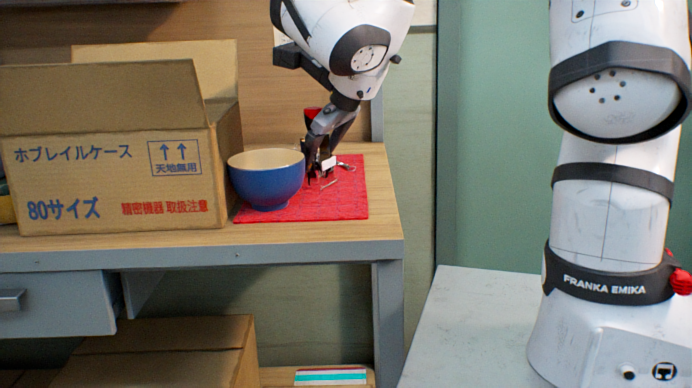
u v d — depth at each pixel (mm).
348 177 1104
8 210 932
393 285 876
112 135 843
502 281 828
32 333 886
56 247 848
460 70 1381
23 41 1312
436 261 1491
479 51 1366
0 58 1325
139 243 850
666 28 441
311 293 1536
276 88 1345
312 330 1573
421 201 1450
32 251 836
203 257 837
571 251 573
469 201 1489
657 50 425
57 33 1306
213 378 1137
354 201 975
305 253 835
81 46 1080
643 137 539
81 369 1182
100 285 859
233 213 953
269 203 925
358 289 1531
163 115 821
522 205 1492
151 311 1555
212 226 891
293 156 996
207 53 1077
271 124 1373
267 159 1012
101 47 1079
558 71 462
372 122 1352
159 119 826
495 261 1544
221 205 889
